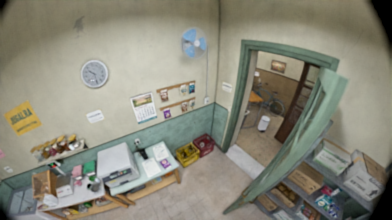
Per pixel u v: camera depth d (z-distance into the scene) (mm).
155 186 1711
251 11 993
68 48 669
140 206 1503
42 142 749
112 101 1204
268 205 1180
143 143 1758
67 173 1076
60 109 834
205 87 1954
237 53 1454
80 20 615
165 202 1611
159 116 1701
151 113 1591
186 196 1717
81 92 937
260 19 959
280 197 991
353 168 285
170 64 1416
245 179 1898
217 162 2327
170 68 1443
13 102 377
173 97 1686
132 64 1154
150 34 1095
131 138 1585
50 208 527
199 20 1300
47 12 348
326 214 371
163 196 1708
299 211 750
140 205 1519
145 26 1019
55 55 606
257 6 898
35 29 340
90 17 660
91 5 599
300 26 636
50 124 789
